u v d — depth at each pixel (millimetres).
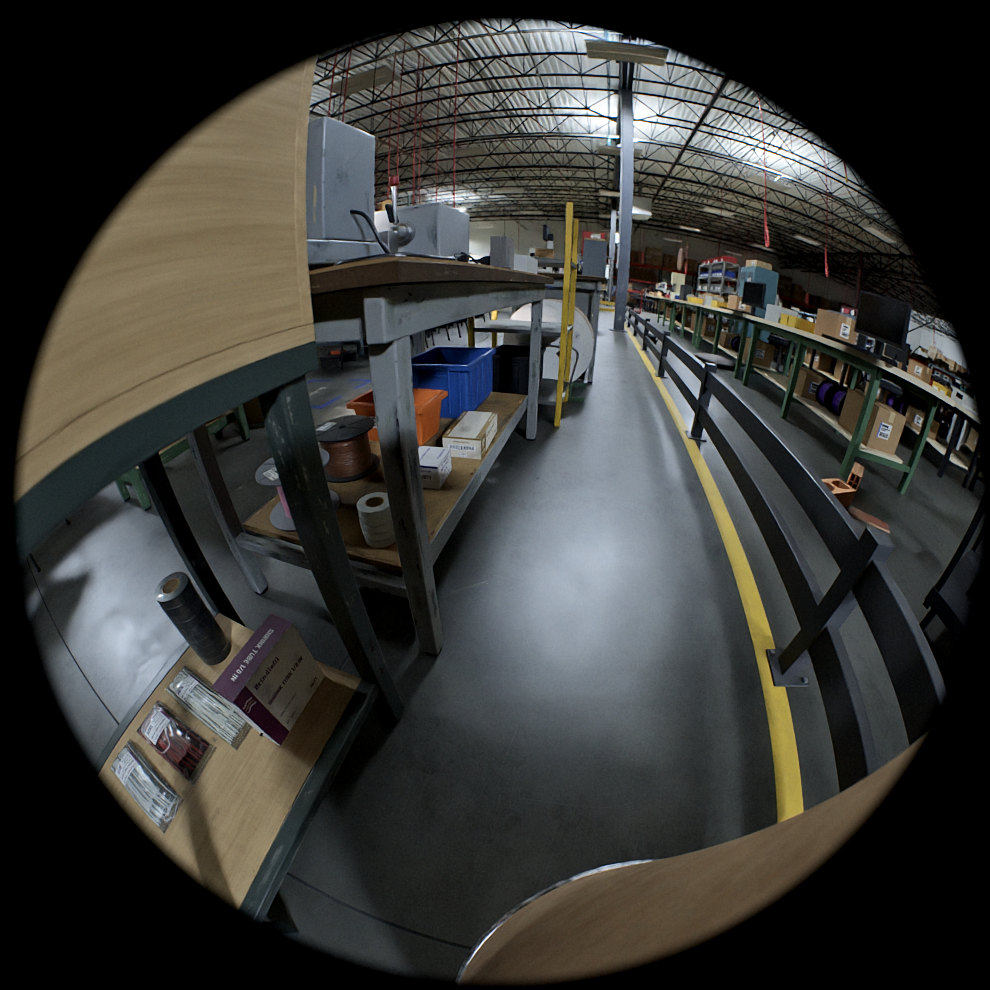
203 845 265
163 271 142
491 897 382
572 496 1425
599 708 713
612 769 591
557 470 1598
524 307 2194
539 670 802
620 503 1389
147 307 141
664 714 685
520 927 241
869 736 357
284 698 473
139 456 165
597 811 519
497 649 853
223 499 774
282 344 276
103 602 797
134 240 109
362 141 374
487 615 942
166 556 1041
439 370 1327
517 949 166
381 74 2950
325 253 411
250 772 402
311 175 342
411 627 900
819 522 705
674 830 462
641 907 126
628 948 78
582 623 918
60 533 1063
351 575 473
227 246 184
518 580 1051
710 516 1320
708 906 78
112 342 125
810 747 535
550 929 177
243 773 397
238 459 1707
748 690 703
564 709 716
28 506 84
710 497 1437
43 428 89
